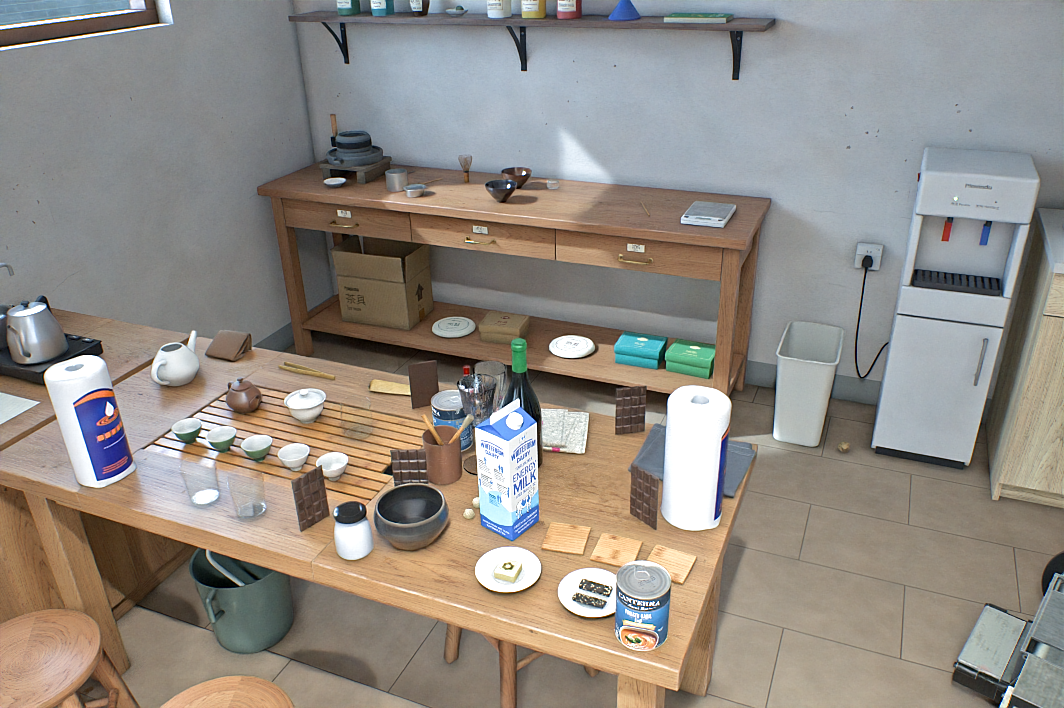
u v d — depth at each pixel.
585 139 3.397
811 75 2.971
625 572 1.384
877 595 2.456
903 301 2.804
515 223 3.114
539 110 3.421
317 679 2.235
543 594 1.500
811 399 3.047
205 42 3.240
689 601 1.476
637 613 1.344
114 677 1.947
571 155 3.450
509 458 1.542
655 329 3.639
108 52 2.859
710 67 3.092
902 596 2.450
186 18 3.138
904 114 2.908
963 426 2.904
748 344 3.463
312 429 2.023
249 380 2.234
